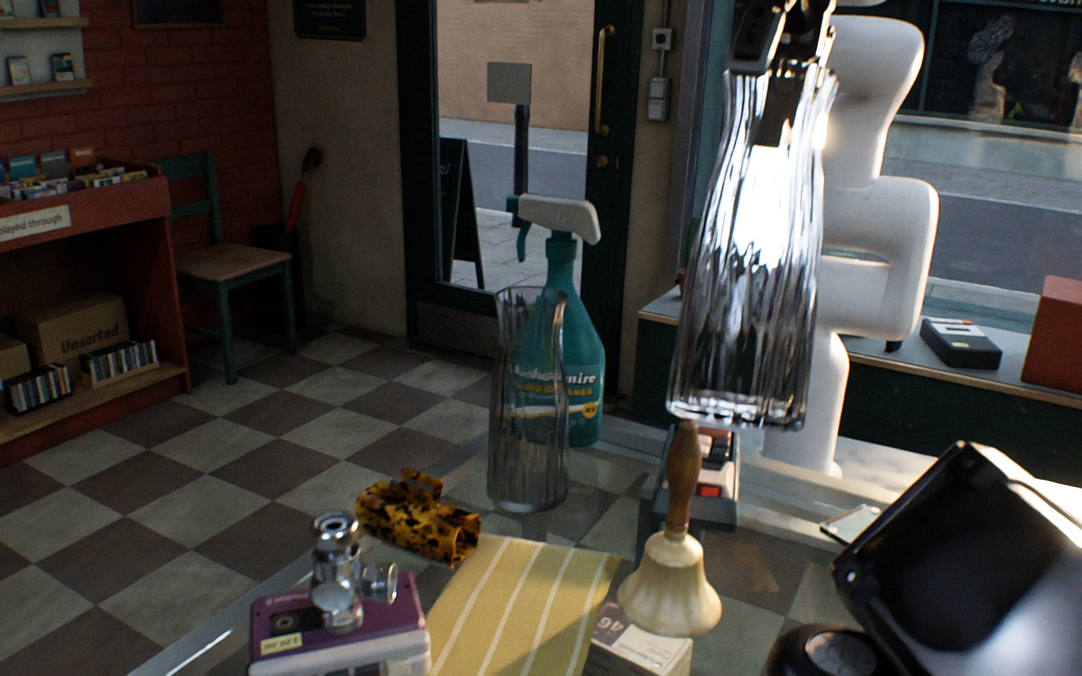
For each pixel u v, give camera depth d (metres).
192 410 3.063
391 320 3.852
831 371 1.062
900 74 0.893
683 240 2.987
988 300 4.775
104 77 3.053
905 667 0.476
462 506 2.510
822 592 2.184
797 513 0.853
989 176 9.479
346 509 2.475
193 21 3.338
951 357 2.235
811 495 0.861
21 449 2.643
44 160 2.826
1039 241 6.337
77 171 2.913
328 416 3.056
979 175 9.508
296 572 0.707
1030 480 0.490
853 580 0.513
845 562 0.525
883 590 0.503
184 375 3.162
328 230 3.876
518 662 0.581
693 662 1.922
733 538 1.071
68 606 1.997
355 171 3.686
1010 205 7.759
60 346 2.901
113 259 3.172
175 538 2.303
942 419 2.259
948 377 2.207
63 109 2.936
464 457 0.877
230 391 3.232
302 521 2.408
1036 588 0.433
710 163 3.009
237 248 3.505
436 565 2.233
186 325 3.295
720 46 2.844
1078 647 0.397
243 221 3.795
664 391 2.663
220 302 3.157
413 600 0.589
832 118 0.973
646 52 2.870
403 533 0.692
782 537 1.037
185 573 2.158
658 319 2.582
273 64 3.736
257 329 3.891
